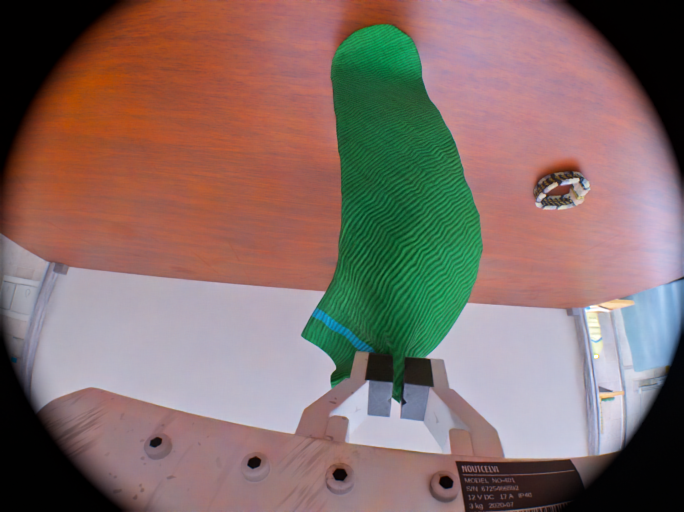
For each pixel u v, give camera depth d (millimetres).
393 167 142
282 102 256
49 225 520
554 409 825
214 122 280
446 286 124
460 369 838
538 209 395
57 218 489
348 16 184
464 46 197
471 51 200
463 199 145
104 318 752
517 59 201
